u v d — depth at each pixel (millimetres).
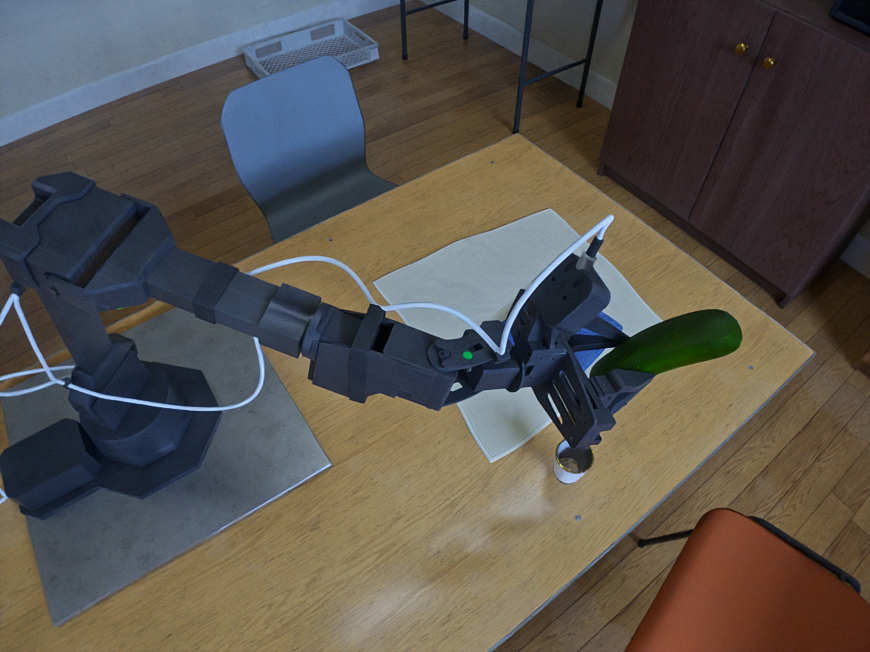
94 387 613
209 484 723
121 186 2254
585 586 1324
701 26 1573
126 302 418
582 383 435
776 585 910
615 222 1047
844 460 1512
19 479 664
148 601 642
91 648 606
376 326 424
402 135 2447
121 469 723
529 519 709
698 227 1963
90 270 419
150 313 914
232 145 1310
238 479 728
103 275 402
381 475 746
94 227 421
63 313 508
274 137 1371
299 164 1451
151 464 729
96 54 2502
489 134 2452
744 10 1443
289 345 423
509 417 797
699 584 914
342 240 1016
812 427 1578
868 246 1891
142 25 2547
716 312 470
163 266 425
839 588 903
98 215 427
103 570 651
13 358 1725
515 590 657
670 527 1409
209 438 754
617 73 2467
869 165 1373
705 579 919
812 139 1470
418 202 1079
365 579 664
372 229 1034
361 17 3203
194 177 2280
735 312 916
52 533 676
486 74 2778
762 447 1542
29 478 665
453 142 2414
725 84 1607
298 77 1336
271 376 825
